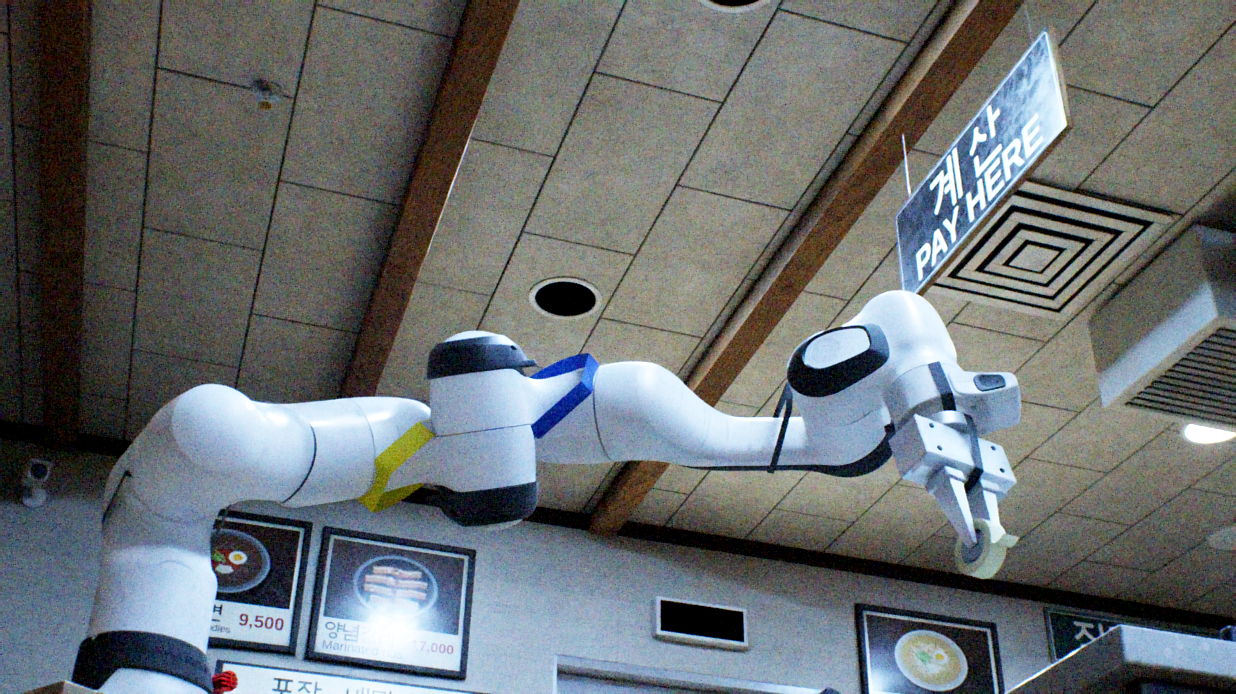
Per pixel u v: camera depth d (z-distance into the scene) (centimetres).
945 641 521.4
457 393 157.2
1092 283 377.3
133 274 383.0
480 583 476.6
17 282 387.1
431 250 371.8
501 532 488.3
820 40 306.8
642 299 388.9
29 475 428.6
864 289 383.3
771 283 369.0
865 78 316.3
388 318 384.9
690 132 332.1
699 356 412.4
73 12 293.0
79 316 391.9
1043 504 487.0
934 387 148.5
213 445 137.6
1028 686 114.5
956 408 148.4
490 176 346.5
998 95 279.2
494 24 294.0
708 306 391.1
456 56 301.8
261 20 304.5
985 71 313.8
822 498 485.7
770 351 409.5
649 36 306.6
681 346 408.1
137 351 415.0
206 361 418.9
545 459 166.3
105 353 416.1
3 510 439.2
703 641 487.8
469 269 378.5
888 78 316.1
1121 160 337.8
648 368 163.1
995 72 314.0
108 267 380.4
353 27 305.7
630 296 387.8
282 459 147.2
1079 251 367.0
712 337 404.0
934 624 523.5
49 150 329.3
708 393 414.8
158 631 133.8
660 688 485.6
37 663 420.2
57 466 451.3
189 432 137.3
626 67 314.6
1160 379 362.6
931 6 298.1
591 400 161.5
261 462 143.1
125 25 306.3
